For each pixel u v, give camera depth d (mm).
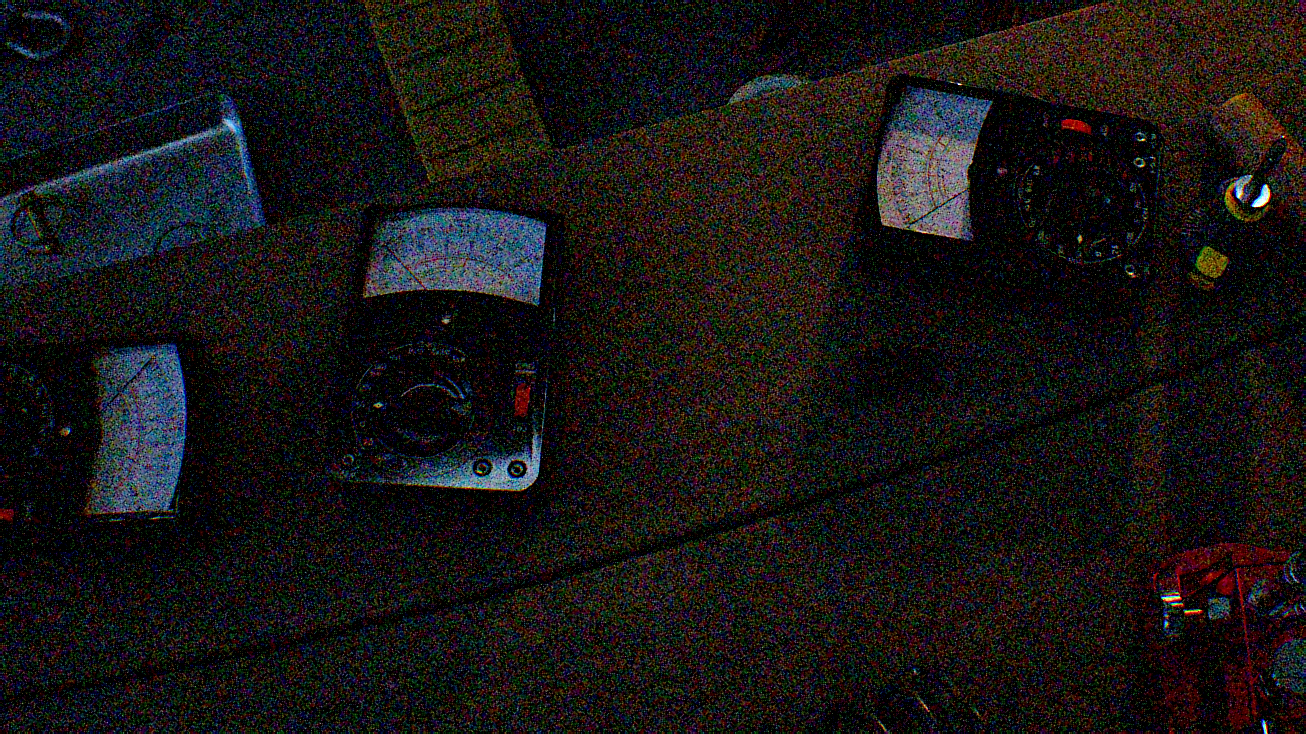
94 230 956
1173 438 579
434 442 560
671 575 548
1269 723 453
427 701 516
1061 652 525
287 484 570
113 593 538
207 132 1006
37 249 946
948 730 453
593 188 659
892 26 1065
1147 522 556
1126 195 617
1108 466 572
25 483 535
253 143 1006
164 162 991
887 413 590
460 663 526
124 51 1057
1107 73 695
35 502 530
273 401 593
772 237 642
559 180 661
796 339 612
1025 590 541
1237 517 555
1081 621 532
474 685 520
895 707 474
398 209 611
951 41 1056
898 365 591
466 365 572
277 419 588
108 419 555
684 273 632
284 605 538
